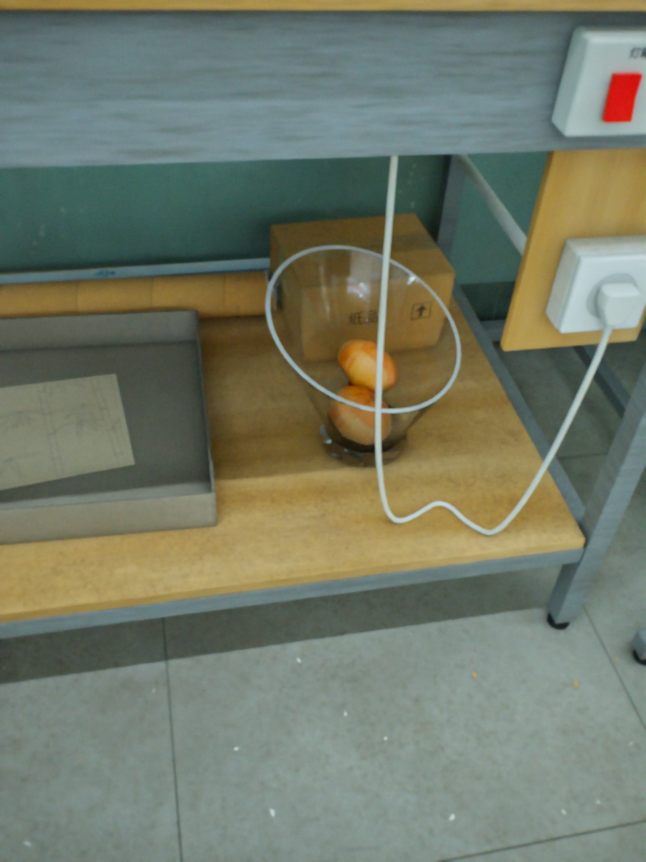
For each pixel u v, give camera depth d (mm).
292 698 1094
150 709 1071
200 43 566
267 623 1176
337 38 582
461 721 1085
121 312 1289
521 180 1528
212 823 972
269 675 1117
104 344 1280
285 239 1279
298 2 541
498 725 1084
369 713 1085
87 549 1000
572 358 1672
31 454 1102
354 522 1057
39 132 585
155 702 1078
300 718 1074
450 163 1414
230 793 999
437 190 1507
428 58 605
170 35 559
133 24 550
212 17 557
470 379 1282
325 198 1473
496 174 1509
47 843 945
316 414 1202
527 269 819
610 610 1228
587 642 1185
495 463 1151
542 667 1151
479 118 644
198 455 1122
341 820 984
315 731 1063
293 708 1084
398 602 1215
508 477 1132
